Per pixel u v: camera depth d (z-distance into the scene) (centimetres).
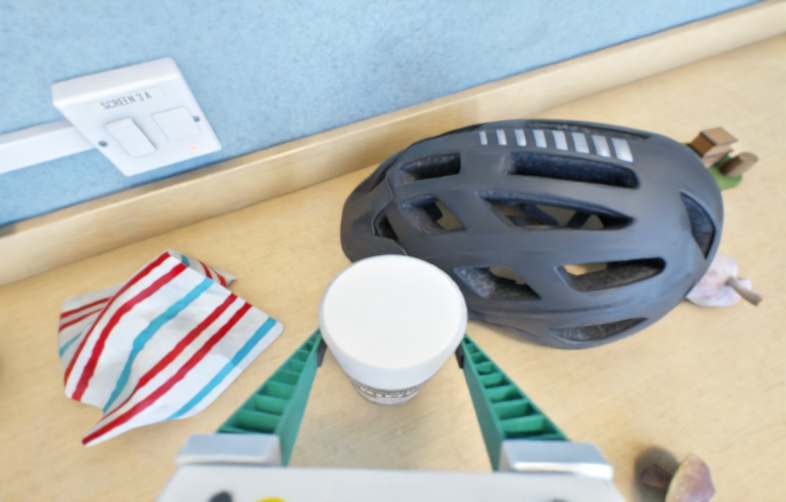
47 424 32.0
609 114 52.3
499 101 47.0
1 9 22.9
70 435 31.5
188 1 26.5
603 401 32.2
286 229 42.6
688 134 49.9
